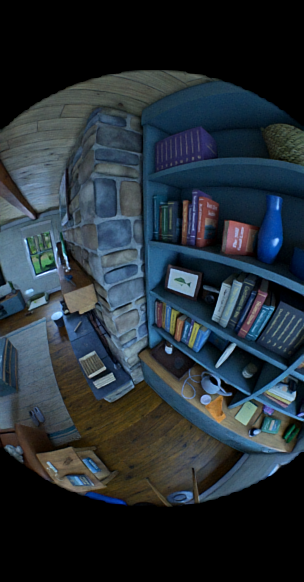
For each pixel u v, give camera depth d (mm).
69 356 1790
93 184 435
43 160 478
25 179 607
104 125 260
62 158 593
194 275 683
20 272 2678
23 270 2739
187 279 714
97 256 612
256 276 439
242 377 544
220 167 283
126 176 504
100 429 858
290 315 290
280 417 327
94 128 243
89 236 564
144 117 269
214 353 730
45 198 1536
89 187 428
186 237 549
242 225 379
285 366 286
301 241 307
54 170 749
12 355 1282
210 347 776
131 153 437
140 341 1129
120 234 623
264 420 377
